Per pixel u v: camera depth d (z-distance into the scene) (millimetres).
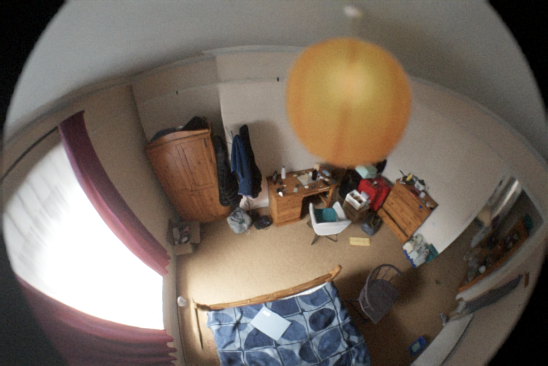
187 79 1740
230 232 2739
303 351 950
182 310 1562
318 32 801
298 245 2541
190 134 1801
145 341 578
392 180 2926
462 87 657
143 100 1638
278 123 2259
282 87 1932
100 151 937
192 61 1585
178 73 1633
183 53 1103
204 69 1739
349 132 463
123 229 1047
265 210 3156
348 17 438
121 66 625
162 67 1418
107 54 308
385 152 522
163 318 1179
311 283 1462
